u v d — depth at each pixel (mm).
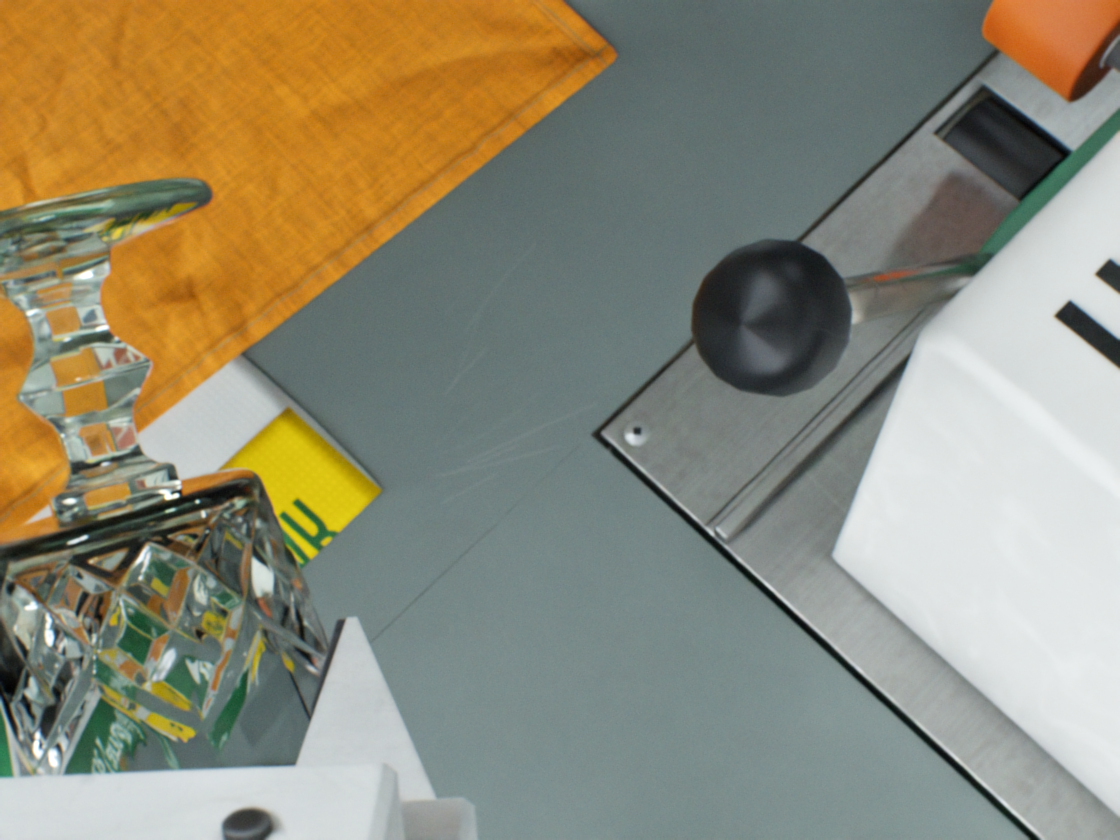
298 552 582
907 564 520
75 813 201
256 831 193
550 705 560
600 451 594
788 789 546
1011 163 634
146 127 652
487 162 642
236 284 624
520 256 625
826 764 549
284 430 600
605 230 628
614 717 557
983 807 542
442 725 558
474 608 573
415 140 645
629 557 579
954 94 653
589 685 562
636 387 603
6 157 649
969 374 399
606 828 543
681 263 622
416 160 642
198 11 673
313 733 256
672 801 546
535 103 650
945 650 549
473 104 651
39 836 197
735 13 664
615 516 585
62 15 675
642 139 643
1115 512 391
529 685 562
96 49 667
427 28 665
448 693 562
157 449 600
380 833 195
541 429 598
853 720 554
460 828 223
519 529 584
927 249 621
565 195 635
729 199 632
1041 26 558
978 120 641
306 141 647
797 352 346
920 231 624
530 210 633
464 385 606
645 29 663
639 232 628
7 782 209
